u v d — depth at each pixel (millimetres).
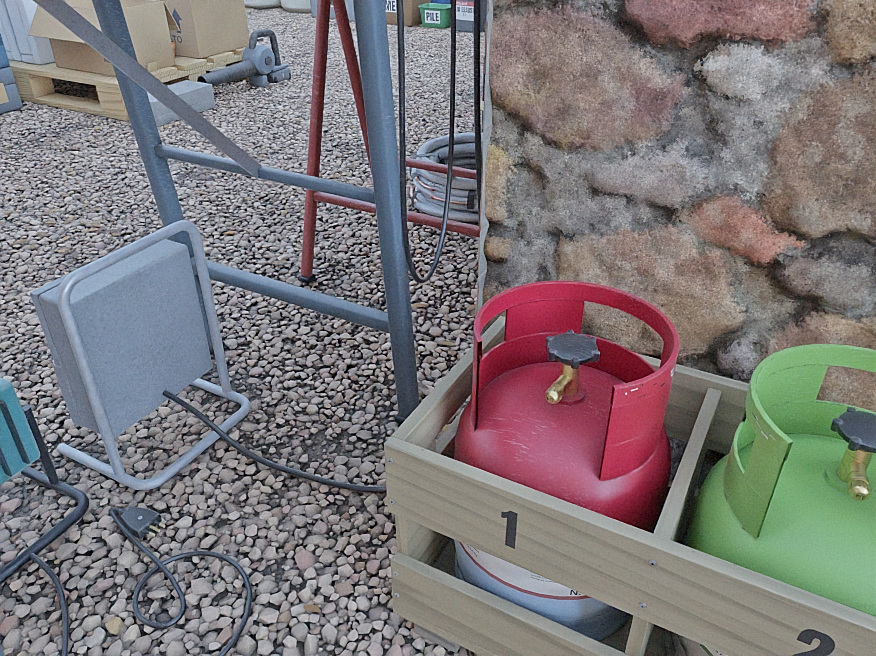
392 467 759
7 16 2907
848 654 586
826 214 745
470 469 715
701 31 724
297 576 981
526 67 829
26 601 945
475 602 803
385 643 891
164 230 1064
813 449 717
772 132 740
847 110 697
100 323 1021
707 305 858
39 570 979
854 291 776
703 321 868
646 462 742
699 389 852
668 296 876
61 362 1057
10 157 2425
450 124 940
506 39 822
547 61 813
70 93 3136
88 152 2459
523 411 770
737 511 674
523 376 828
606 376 835
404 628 907
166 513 1076
